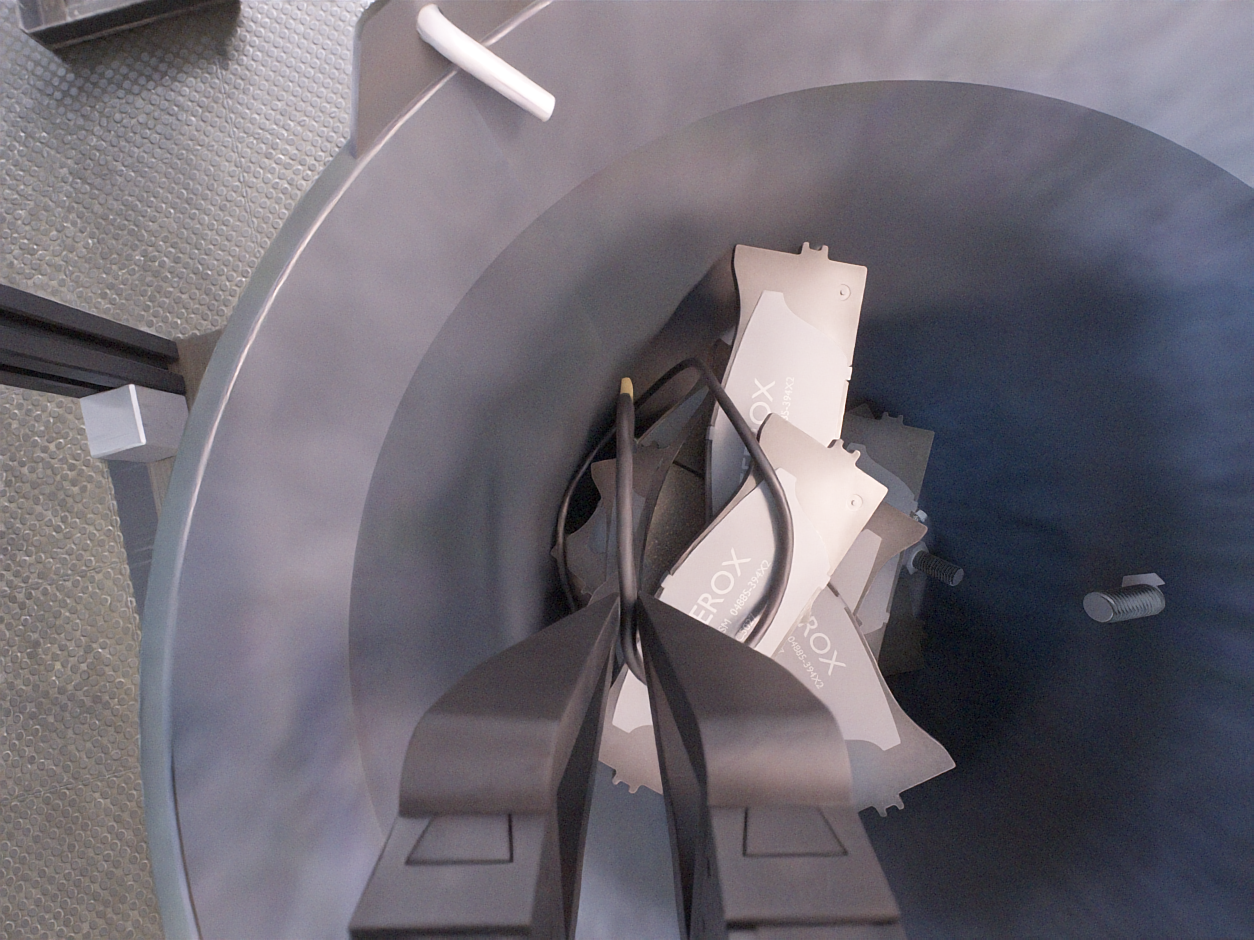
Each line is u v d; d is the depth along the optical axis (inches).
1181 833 6.39
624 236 6.31
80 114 51.07
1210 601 6.87
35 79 51.46
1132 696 7.56
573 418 9.27
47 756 47.52
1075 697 8.29
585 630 4.13
